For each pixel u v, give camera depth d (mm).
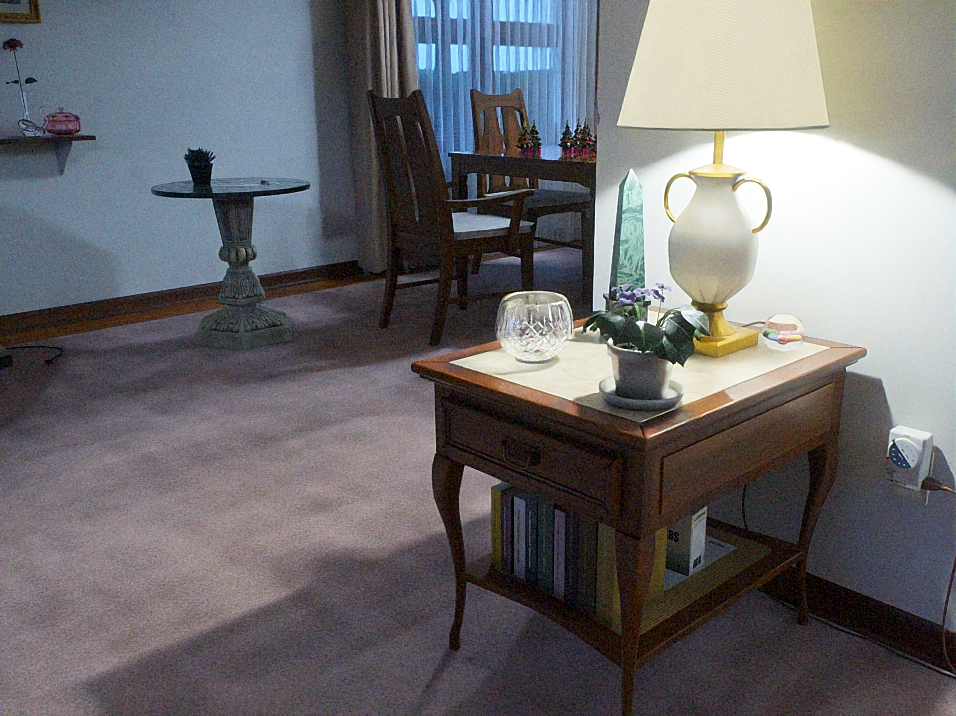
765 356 1637
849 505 1801
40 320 4276
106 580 2042
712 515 2053
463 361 1625
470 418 1556
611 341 1410
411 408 3122
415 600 1950
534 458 1459
